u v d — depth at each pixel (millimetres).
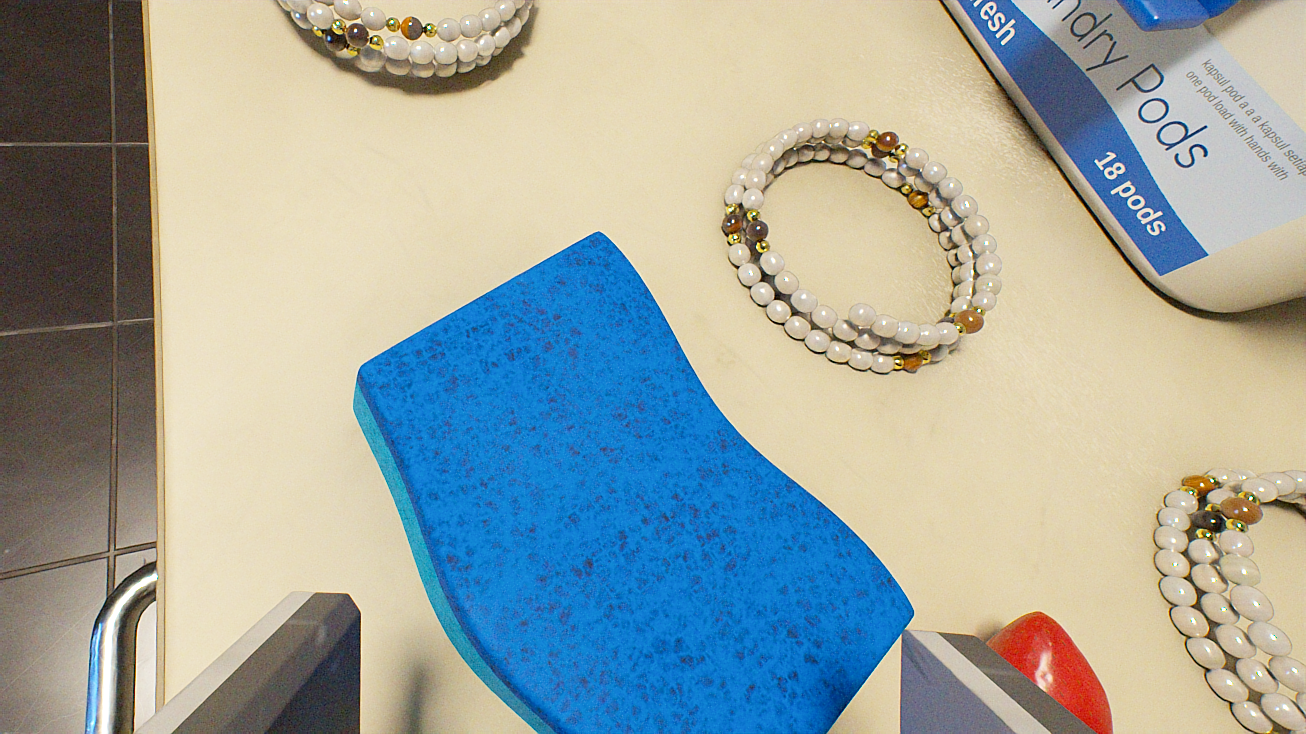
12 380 905
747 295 196
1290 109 202
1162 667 177
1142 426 212
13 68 1098
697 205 206
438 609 131
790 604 131
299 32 196
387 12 208
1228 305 231
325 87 190
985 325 215
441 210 182
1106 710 143
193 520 135
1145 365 224
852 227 219
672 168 210
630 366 144
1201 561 185
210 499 138
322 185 176
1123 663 175
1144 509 198
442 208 182
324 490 144
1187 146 222
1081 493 195
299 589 135
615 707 115
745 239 203
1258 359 238
